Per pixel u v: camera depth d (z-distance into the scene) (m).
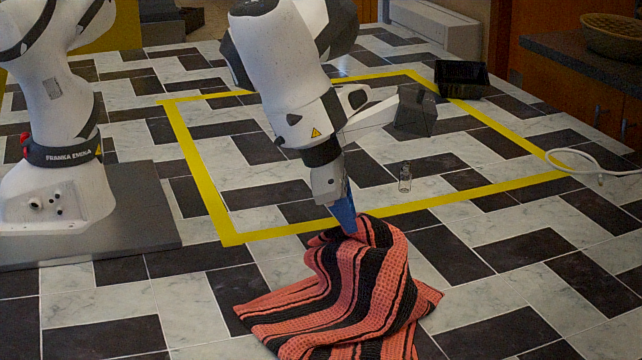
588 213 1.033
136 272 0.995
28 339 0.848
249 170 1.305
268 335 0.818
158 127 1.542
